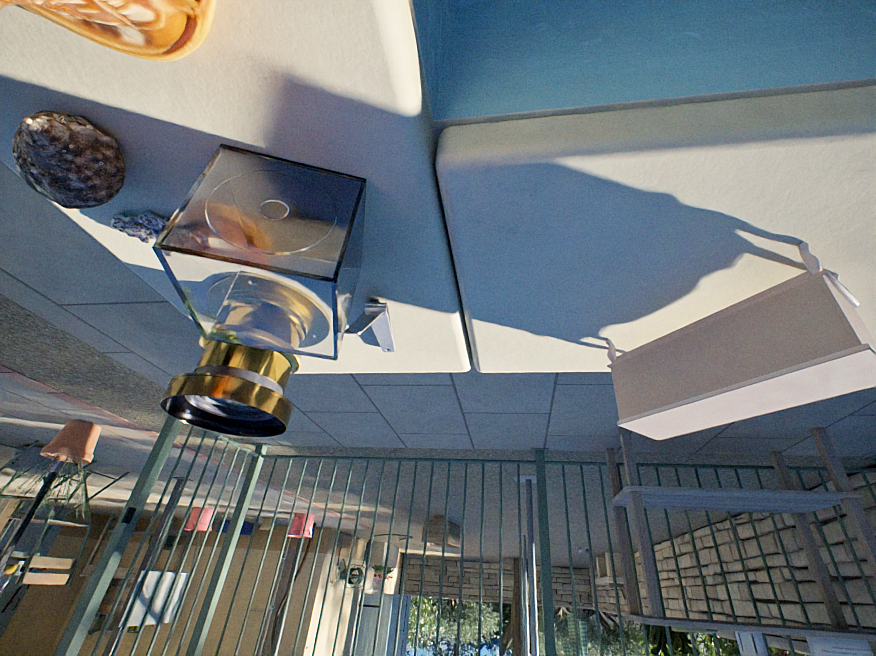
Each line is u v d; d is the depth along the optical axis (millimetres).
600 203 227
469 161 212
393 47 168
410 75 182
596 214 234
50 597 5828
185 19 155
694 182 213
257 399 269
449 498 3700
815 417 1702
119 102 194
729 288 282
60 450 2202
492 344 364
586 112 223
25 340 1525
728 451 2136
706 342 270
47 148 182
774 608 3057
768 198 218
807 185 210
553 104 226
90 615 1484
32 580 2808
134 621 1688
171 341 1461
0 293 1265
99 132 200
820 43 225
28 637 5557
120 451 2901
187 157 217
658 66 234
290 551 6119
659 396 285
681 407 270
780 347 232
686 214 230
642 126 204
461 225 247
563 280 285
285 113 194
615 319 321
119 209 252
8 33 171
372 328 336
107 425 2384
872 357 205
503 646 8633
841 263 256
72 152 189
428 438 2242
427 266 280
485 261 273
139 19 146
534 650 2345
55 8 141
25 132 177
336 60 173
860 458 2114
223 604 5857
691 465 2151
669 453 2227
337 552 6466
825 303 221
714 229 238
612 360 333
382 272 288
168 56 167
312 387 1740
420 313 329
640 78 229
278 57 173
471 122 232
